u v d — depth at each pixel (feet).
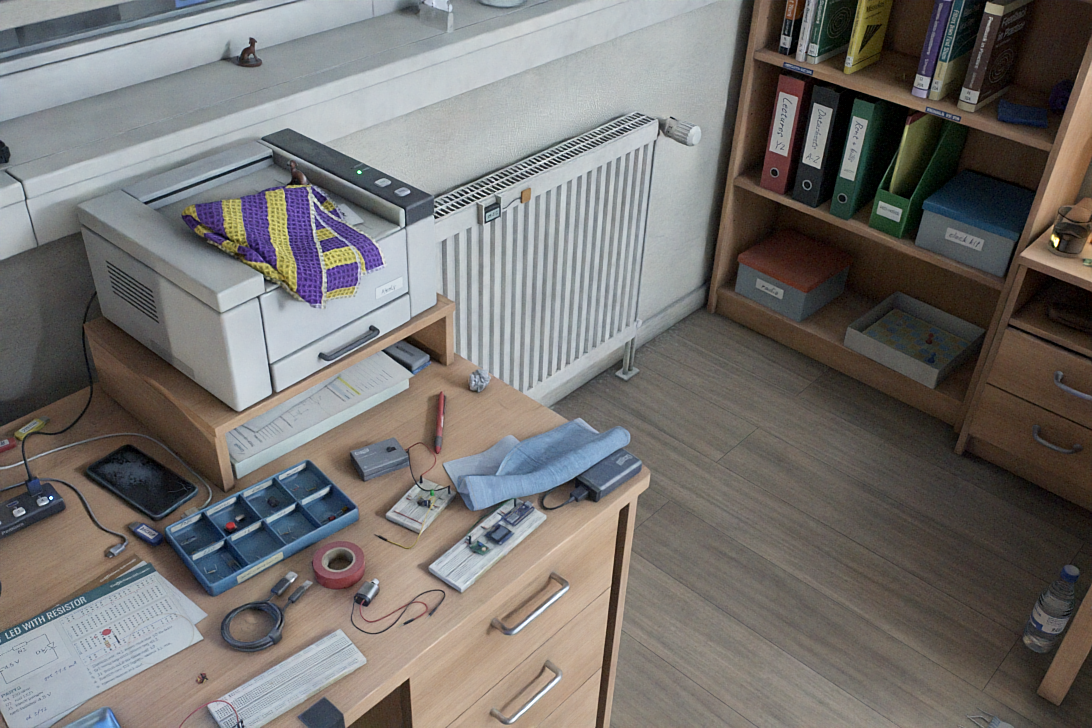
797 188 9.066
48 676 3.786
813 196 8.985
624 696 6.687
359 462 4.685
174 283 4.303
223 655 3.895
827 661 6.964
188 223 4.415
